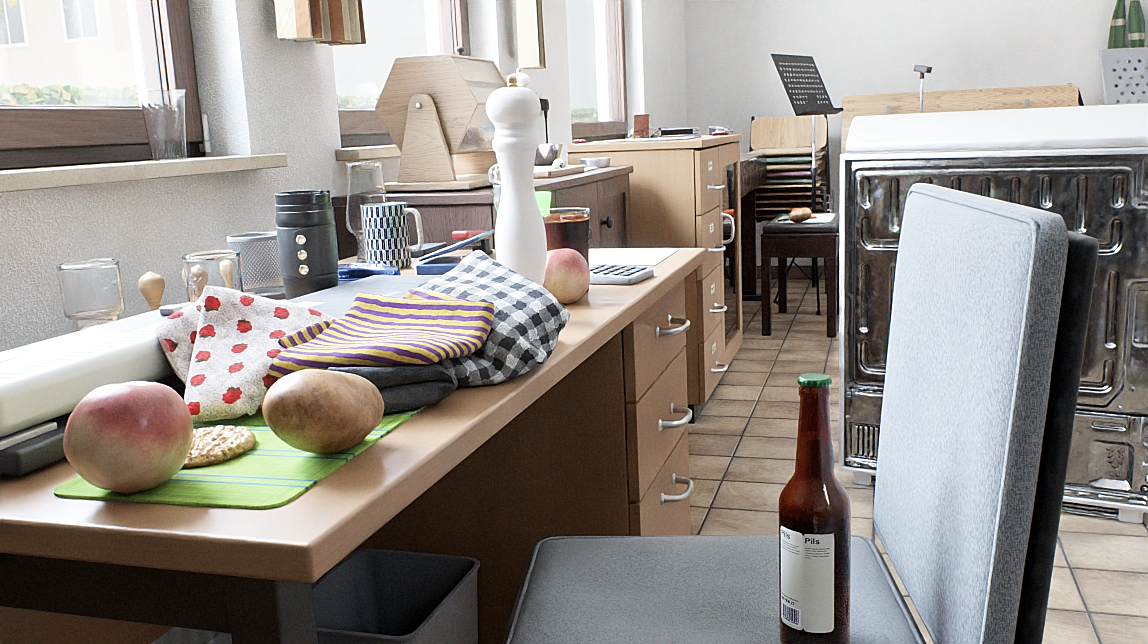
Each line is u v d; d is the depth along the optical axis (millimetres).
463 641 1561
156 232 1677
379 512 680
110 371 835
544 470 1622
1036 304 776
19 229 1412
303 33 1913
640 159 3168
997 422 814
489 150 2383
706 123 6119
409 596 1664
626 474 1586
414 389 867
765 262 4523
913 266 1081
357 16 2073
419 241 1787
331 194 2207
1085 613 1963
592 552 1241
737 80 6018
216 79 1914
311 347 891
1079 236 790
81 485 714
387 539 1732
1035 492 824
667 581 1161
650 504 1663
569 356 1088
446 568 1635
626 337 1542
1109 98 3487
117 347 857
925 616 981
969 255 889
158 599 671
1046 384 787
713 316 3401
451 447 792
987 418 828
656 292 1502
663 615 1076
